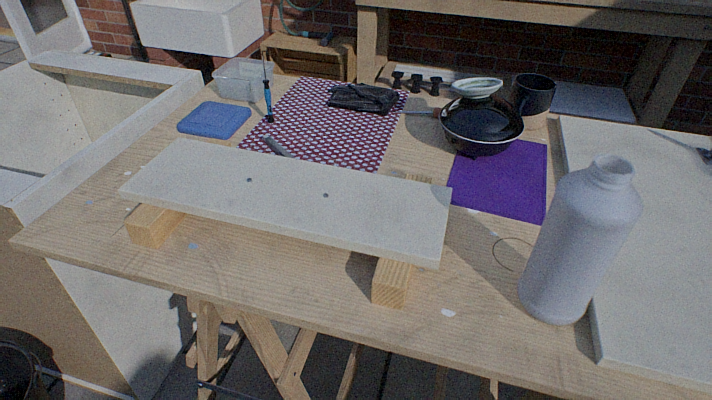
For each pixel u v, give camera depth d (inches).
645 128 35.07
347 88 39.72
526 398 25.38
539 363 19.76
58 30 109.53
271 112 35.31
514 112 30.94
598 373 19.43
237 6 89.60
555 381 19.10
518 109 35.06
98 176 30.17
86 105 51.35
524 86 36.69
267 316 22.11
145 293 42.14
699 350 19.57
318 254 24.78
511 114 30.55
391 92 38.27
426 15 90.70
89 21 116.26
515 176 30.83
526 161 32.32
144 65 45.04
